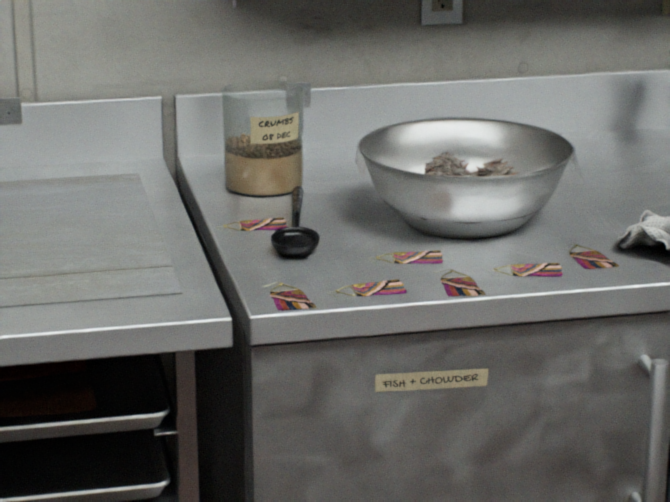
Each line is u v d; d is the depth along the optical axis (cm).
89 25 262.0
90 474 221.7
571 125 283.2
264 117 245.4
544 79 279.4
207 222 239.5
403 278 217.9
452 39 275.4
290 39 269.6
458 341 213.5
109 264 222.2
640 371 220.6
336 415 213.3
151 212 242.8
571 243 230.7
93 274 218.7
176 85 268.1
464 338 213.5
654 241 224.5
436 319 210.9
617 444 223.6
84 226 236.9
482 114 279.1
